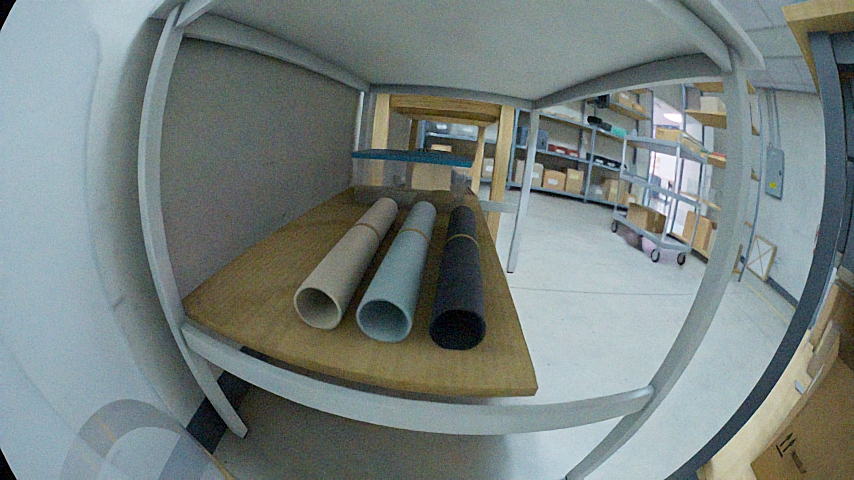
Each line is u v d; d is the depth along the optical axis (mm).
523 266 1341
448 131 3676
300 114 645
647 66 286
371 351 285
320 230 606
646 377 601
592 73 463
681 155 1452
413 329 333
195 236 335
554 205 2944
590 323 905
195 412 257
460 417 234
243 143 437
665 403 474
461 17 336
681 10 89
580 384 621
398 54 583
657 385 234
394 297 292
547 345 791
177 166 261
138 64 89
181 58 176
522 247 1588
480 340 298
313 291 345
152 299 217
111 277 124
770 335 510
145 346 179
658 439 362
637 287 1201
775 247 1176
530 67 559
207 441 252
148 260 194
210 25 170
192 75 222
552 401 573
